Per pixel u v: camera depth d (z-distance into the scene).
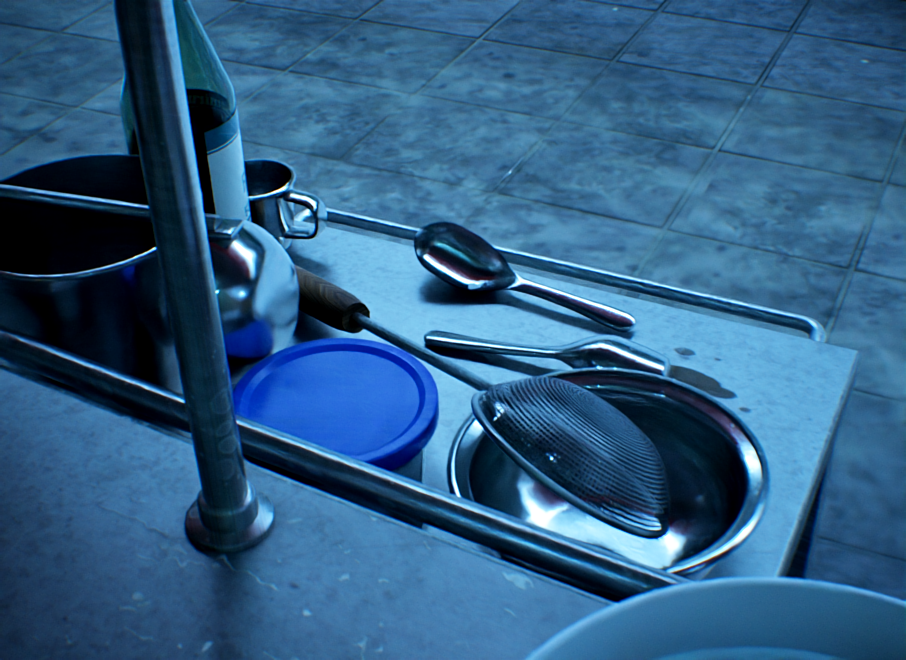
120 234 0.715
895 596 1.405
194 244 0.398
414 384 0.612
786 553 0.620
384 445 0.573
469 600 0.441
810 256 1.984
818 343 0.759
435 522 0.490
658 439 0.652
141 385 0.553
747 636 0.368
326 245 0.862
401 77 2.561
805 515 0.657
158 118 0.371
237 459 0.454
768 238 2.029
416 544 0.464
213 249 0.610
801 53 2.623
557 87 2.507
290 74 2.588
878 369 1.745
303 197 0.827
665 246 2.017
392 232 0.904
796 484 0.659
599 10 2.835
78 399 0.538
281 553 0.462
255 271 0.614
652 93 2.477
